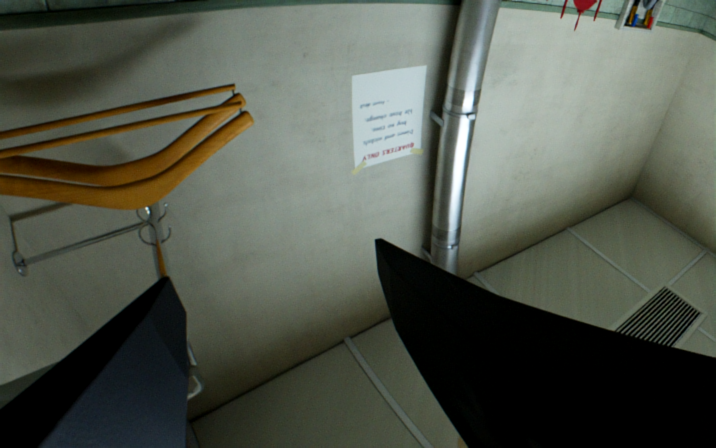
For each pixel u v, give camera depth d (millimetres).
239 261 746
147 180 367
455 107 1036
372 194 1055
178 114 377
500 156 1471
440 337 57
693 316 2035
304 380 1024
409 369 1251
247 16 528
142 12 352
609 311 1876
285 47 632
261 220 765
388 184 1090
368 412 1063
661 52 2003
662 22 1827
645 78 2030
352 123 881
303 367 1055
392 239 1214
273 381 961
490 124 1332
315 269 985
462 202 1258
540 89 1443
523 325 54
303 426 915
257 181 715
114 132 299
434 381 66
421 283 61
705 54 2242
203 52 484
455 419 65
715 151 2396
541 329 53
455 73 985
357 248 1098
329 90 779
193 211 591
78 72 300
